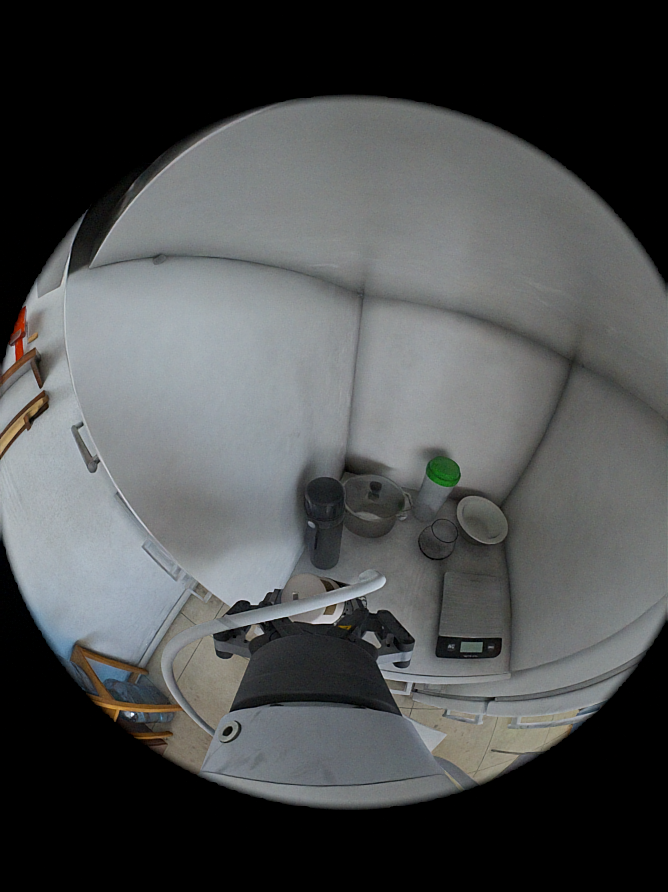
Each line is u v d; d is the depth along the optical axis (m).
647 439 0.103
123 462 0.082
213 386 0.144
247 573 0.252
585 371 0.276
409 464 0.651
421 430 0.579
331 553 0.407
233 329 0.142
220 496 0.182
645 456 0.107
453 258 0.084
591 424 0.263
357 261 0.134
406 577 0.452
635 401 0.130
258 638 0.097
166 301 0.077
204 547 0.166
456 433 0.549
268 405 0.227
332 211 0.050
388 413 0.582
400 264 0.126
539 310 0.112
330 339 0.335
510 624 0.320
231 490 0.198
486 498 0.628
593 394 0.255
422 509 0.631
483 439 0.531
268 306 0.170
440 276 0.135
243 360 0.168
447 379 0.482
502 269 0.072
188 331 0.104
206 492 0.163
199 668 0.564
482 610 0.351
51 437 0.194
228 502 0.196
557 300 0.070
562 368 0.345
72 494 0.291
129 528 0.559
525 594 0.332
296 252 0.110
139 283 0.053
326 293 0.266
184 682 0.445
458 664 0.266
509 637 0.292
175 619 0.753
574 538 0.253
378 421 0.605
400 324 0.444
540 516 0.395
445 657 0.274
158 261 0.053
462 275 0.113
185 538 0.141
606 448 0.212
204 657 0.634
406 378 0.514
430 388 0.508
